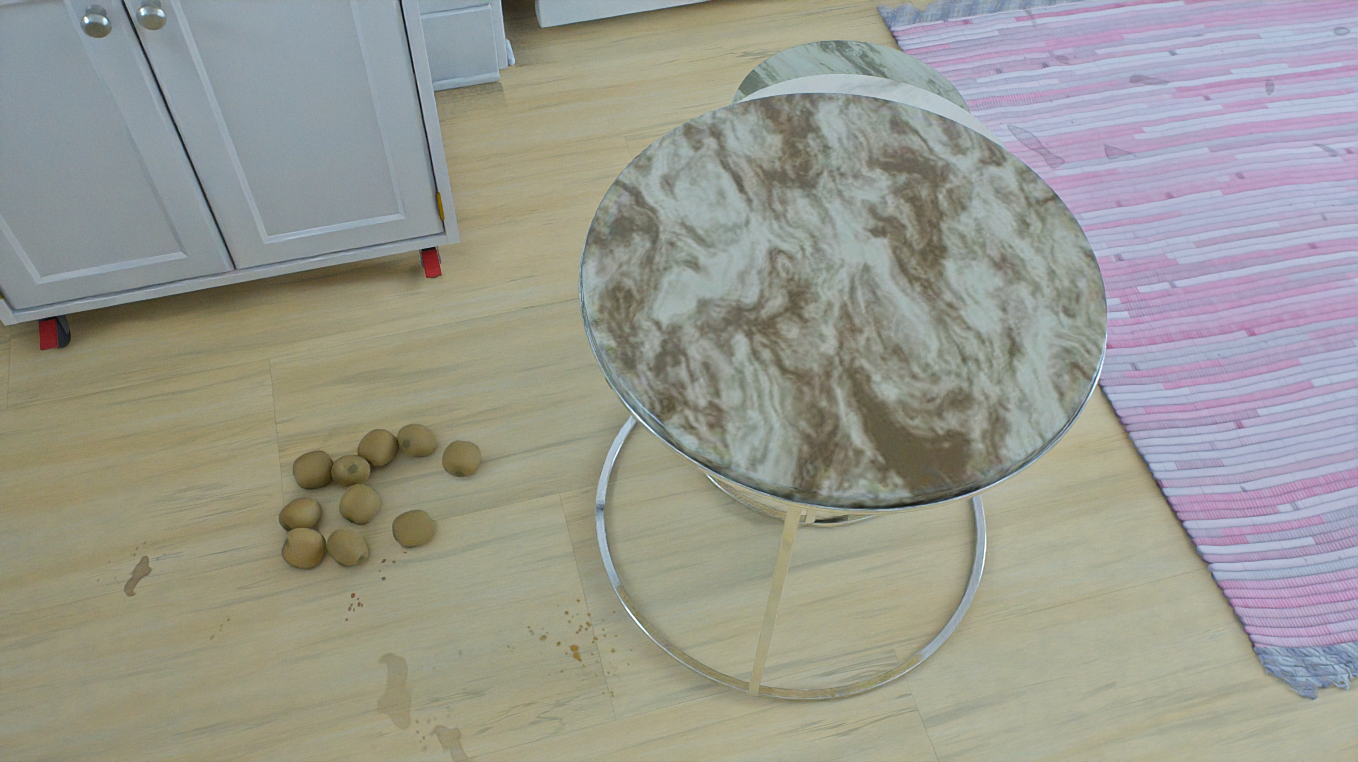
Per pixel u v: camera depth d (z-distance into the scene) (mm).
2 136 1332
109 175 1414
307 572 1450
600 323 1078
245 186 1479
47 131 1343
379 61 1380
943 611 1442
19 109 1310
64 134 1352
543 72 1979
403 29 1359
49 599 1421
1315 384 1643
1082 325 1091
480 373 1626
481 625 1416
